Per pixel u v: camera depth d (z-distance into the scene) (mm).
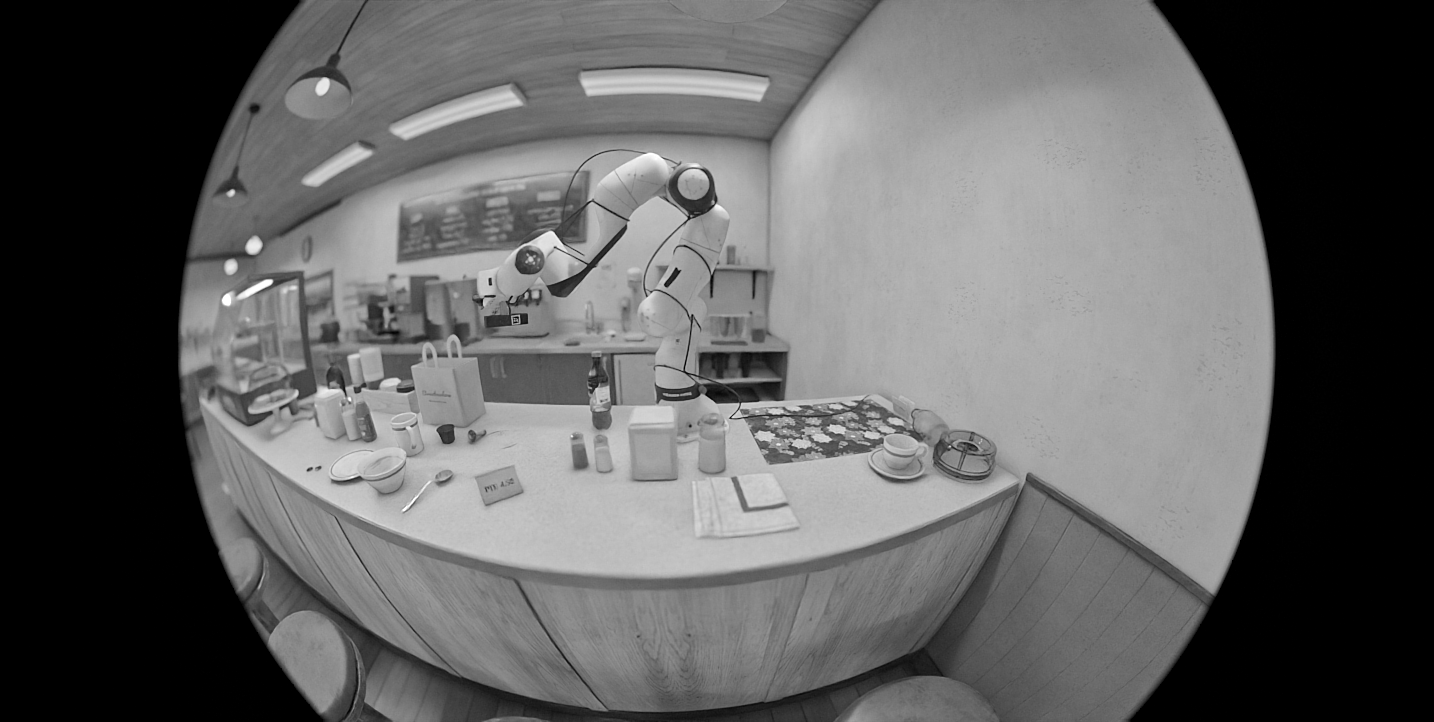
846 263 1451
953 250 785
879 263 1184
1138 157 163
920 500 531
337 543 271
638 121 2137
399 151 1487
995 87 467
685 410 819
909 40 705
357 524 278
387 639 347
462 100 1213
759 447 787
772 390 2602
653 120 2142
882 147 1052
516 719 192
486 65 1018
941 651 583
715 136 2458
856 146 1238
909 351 1023
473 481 516
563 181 2302
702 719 560
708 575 396
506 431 763
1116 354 305
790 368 2260
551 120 1895
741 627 446
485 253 2314
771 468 691
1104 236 307
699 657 457
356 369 665
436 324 2130
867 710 262
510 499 493
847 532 471
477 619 364
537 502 503
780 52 1282
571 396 2106
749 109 1986
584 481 597
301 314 542
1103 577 208
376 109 836
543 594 367
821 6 870
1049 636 264
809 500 570
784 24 1040
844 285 1482
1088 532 295
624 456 715
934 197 830
